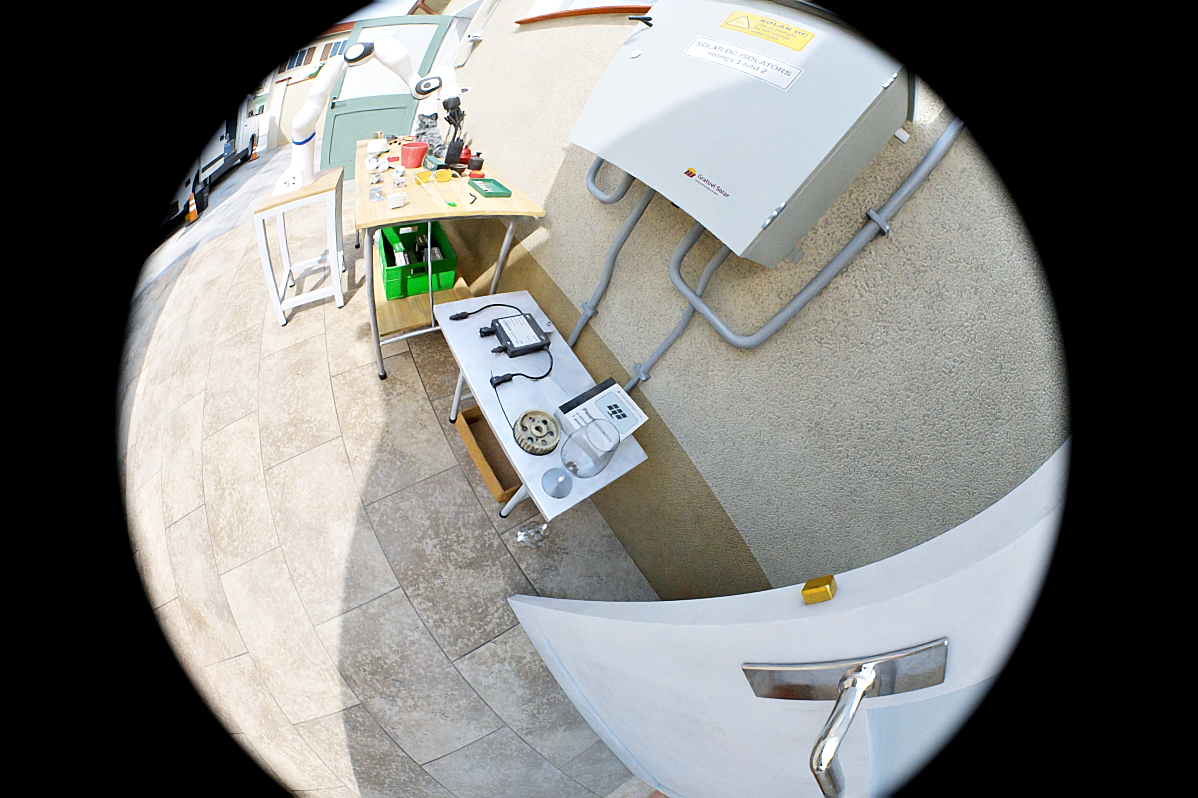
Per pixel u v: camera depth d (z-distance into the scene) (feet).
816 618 0.356
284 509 2.090
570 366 2.713
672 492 2.844
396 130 4.886
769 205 0.881
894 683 0.178
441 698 1.956
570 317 3.048
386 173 1.969
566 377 2.626
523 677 2.465
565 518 3.698
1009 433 0.440
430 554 2.786
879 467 1.322
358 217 1.471
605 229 2.291
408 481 3.058
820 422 1.599
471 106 2.798
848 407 1.418
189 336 1.507
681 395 2.398
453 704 1.969
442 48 2.647
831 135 0.494
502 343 2.461
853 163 0.650
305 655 1.417
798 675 0.363
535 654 2.671
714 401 2.186
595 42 1.156
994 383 0.517
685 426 2.475
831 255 1.170
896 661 0.192
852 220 0.963
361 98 2.872
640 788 1.833
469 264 4.398
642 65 0.782
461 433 3.403
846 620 0.305
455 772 1.389
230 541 1.421
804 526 1.868
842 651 0.302
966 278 0.508
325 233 4.073
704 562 2.813
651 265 2.134
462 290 3.856
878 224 0.807
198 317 1.695
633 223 1.892
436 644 2.296
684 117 0.883
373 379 3.396
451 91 1.762
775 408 1.827
